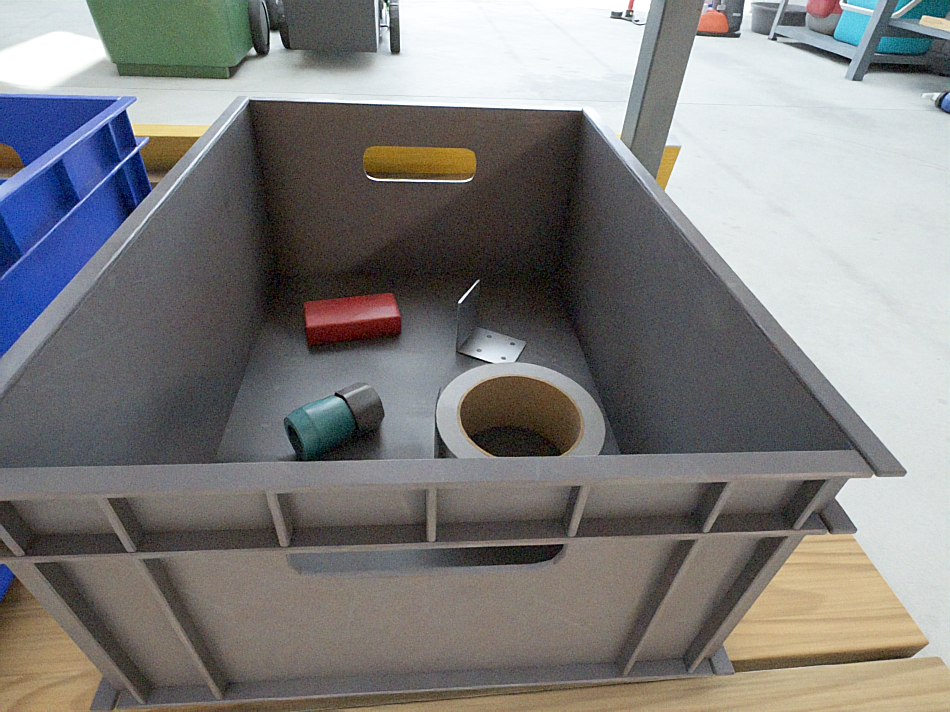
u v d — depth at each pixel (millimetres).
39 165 324
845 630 309
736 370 248
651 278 336
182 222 319
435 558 320
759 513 196
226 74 1817
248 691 252
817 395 200
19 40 2110
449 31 2708
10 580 288
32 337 203
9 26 2297
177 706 248
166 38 1727
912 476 638
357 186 498
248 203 446
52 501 166
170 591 197
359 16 1856
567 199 519
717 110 1826
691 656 263
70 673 273
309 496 173
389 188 501
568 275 520
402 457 377
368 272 554
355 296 526
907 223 1193
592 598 228
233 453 372
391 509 180
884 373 784
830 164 1466
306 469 162
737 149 1523
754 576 213
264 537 179
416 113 462
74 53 1994
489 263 557
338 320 460
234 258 410
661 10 528
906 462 655
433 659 254
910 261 1056
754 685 284
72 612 194
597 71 2187
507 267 562
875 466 175
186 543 176
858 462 175
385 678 259
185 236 323
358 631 232
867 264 1037
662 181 706
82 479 156
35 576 178
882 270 1022
